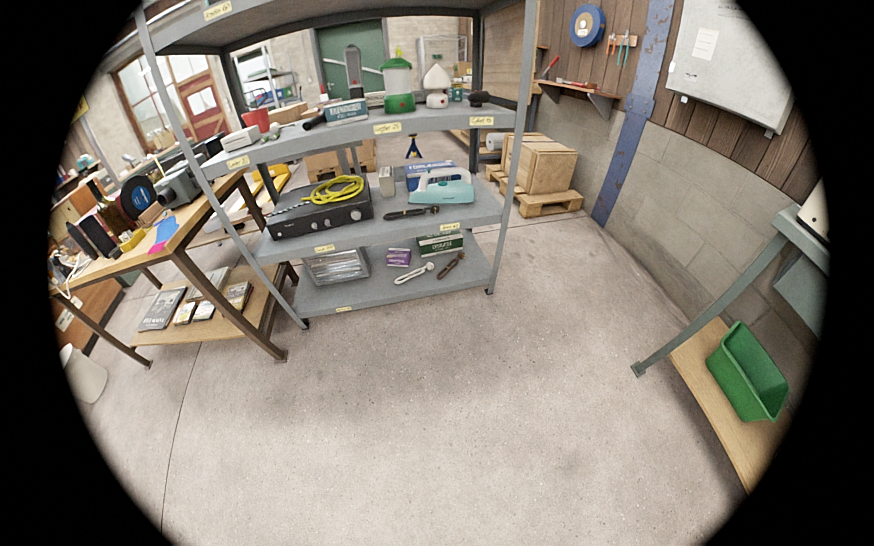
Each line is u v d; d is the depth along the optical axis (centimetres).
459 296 124.1
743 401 41.1
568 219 176.0
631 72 101.2
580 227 167.8
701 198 84.1
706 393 53.7
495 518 51.6
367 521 50.9
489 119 62.4
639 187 125.1
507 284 129.0
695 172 84.1
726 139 61.9
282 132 63.8
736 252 68.4
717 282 80.3
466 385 89.4
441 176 97.8
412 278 115.9
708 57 47.9
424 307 119.5
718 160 69.3
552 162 159.3
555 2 129.3
